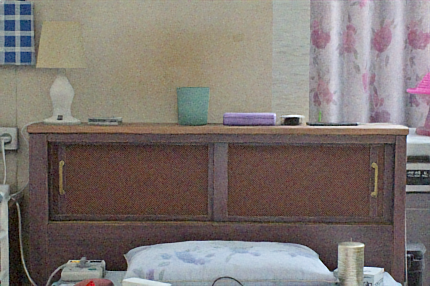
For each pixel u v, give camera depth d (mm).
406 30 4485
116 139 3247
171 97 3477
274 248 3023
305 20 3462
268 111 3486
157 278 2850
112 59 3464
